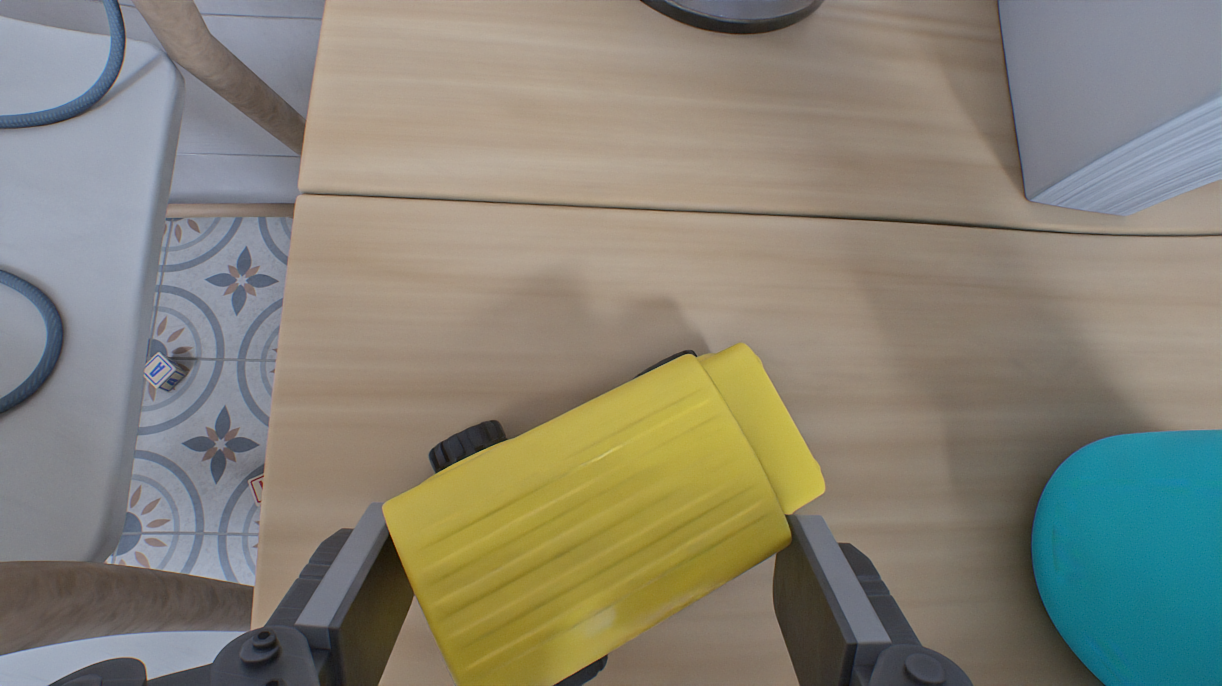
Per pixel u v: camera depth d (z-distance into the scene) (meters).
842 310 0.179
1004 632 0.160
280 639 0.087
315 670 0.082
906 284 0.184
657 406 0.118
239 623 0.369
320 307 0.160
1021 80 0.204
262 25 0.586
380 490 0.151
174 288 0.891
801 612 0.112
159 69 0.377
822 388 0.172
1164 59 0.163
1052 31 0.195
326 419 0.153
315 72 0.179
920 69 0.208
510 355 0.163
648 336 0.170
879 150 0.196
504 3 0.193
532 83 0.186
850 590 0.102
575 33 0.193
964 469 0.171
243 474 0.837
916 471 0.169
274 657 0.083
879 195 0.191
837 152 0.194
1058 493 0.158
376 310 0.162
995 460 0.173
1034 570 0.160
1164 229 0.203
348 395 0.155
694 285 0.175
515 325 0.166
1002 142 0.204
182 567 0.796
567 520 0.110
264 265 0.917
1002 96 0.210
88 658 0.475
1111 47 0.175
